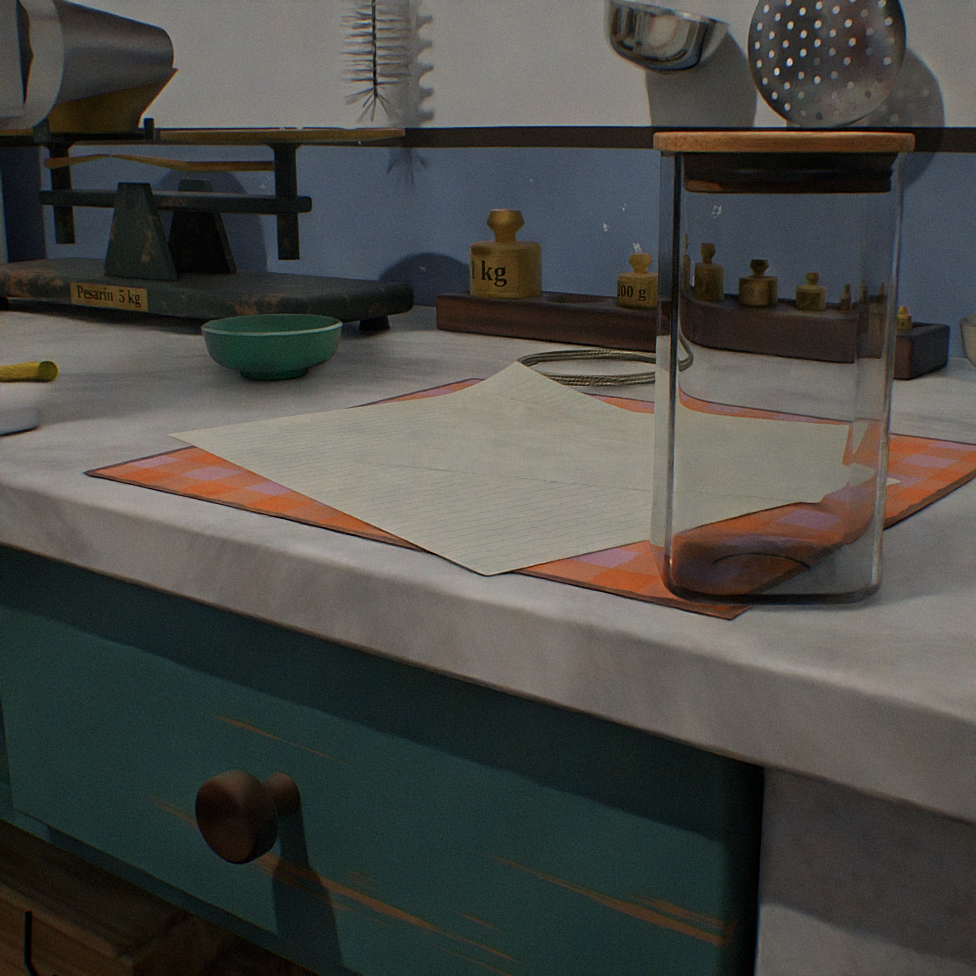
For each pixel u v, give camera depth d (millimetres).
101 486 606
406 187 1176
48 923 927
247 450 664
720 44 945
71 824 690
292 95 1233
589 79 1047
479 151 1123
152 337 1023
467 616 474
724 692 419
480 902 528
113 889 949
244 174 1289
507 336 1007
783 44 949
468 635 476
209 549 549
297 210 1022
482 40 1098
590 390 811
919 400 777
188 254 1138
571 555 501
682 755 458
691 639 425
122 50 740
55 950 952
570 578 478
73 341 1009
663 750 462
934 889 424
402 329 1051
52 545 614
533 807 502
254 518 556
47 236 1486
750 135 405
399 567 495
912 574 482
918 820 422
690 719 428
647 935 482
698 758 454
